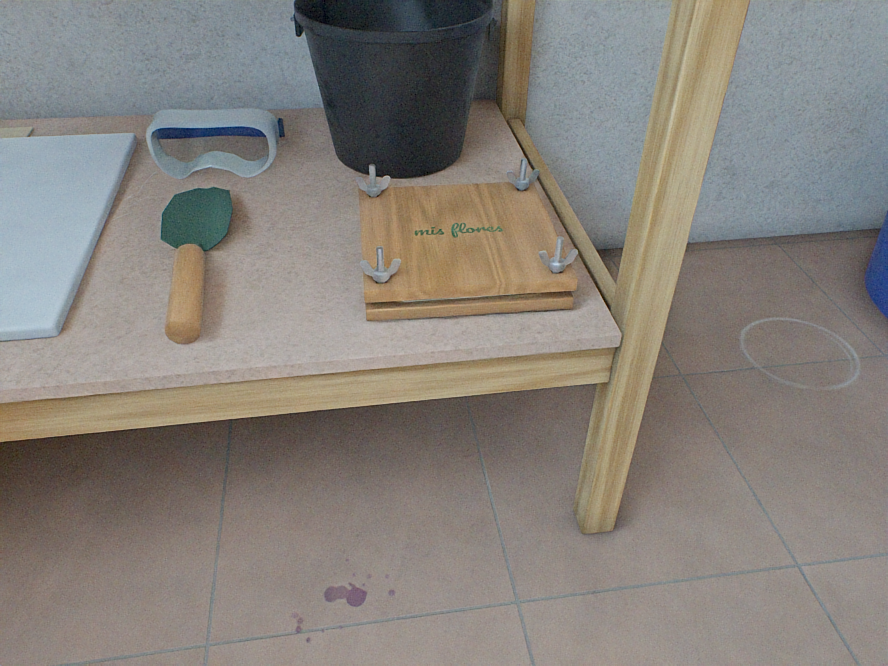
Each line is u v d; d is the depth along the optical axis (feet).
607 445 2.313
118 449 2.890
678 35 1.572
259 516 2.648
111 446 2.902
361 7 2.833
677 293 3.768
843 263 4.007
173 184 2.672
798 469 2.856
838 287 3.827
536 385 2.139
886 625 2.356
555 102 3.509
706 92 1.611
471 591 2.423
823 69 3.620
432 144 2.646
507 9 3.011
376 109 2.509
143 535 2.580
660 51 3.433
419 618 2.347
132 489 2.737
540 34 3.297
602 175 3.798
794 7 3.403
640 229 1.856
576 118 3.577
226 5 3.028
